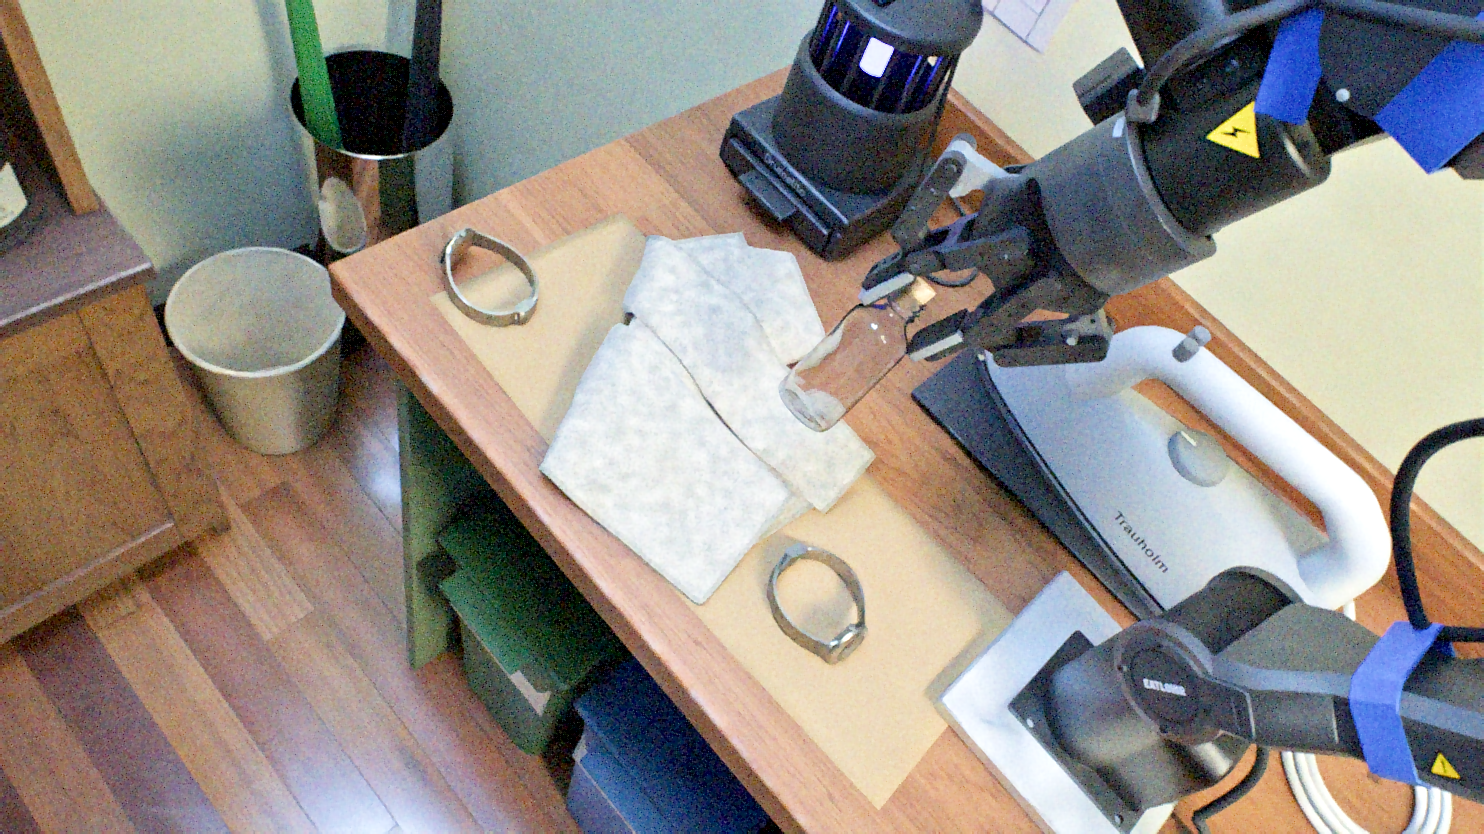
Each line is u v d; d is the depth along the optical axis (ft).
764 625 1.948
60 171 2.868
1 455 3.227
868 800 1.823
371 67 4.438
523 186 2.375
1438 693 1.320
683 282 2.190
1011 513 2.264
